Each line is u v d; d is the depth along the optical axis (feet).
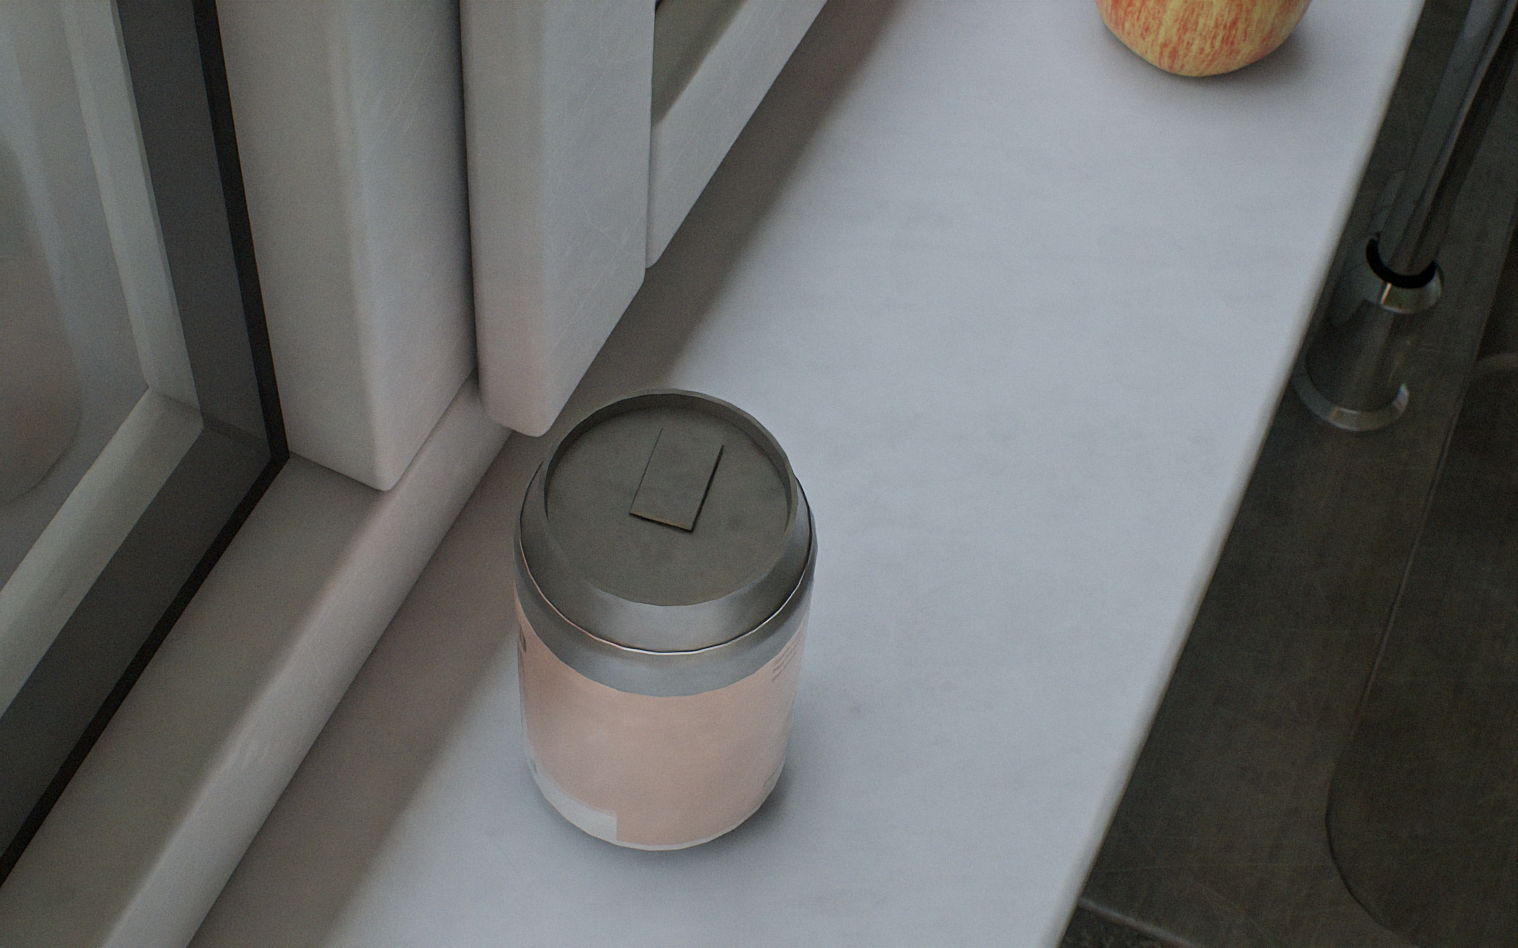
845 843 1.844
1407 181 2.702
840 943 1.793
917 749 1.897
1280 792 2.693
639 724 1.615
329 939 1.768
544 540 1.559
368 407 1.714
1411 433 3.014
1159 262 2.216
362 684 1.901
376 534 1.808
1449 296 3.159
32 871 1.606
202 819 1.676
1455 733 3.401
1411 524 2.929
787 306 2.156
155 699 1.696
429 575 1.966
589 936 1.784
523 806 1.846
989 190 2.255
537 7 1.490
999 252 2.210
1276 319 2.185
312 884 1.794
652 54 1.757
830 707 1.915
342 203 1.522
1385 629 2.840
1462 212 3.256
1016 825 1.861
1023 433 2.088
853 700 1.920
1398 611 3.523
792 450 2.062
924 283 2.182
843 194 2.240
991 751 1.900
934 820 1.860
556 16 1.523
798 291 2.167
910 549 2.009
